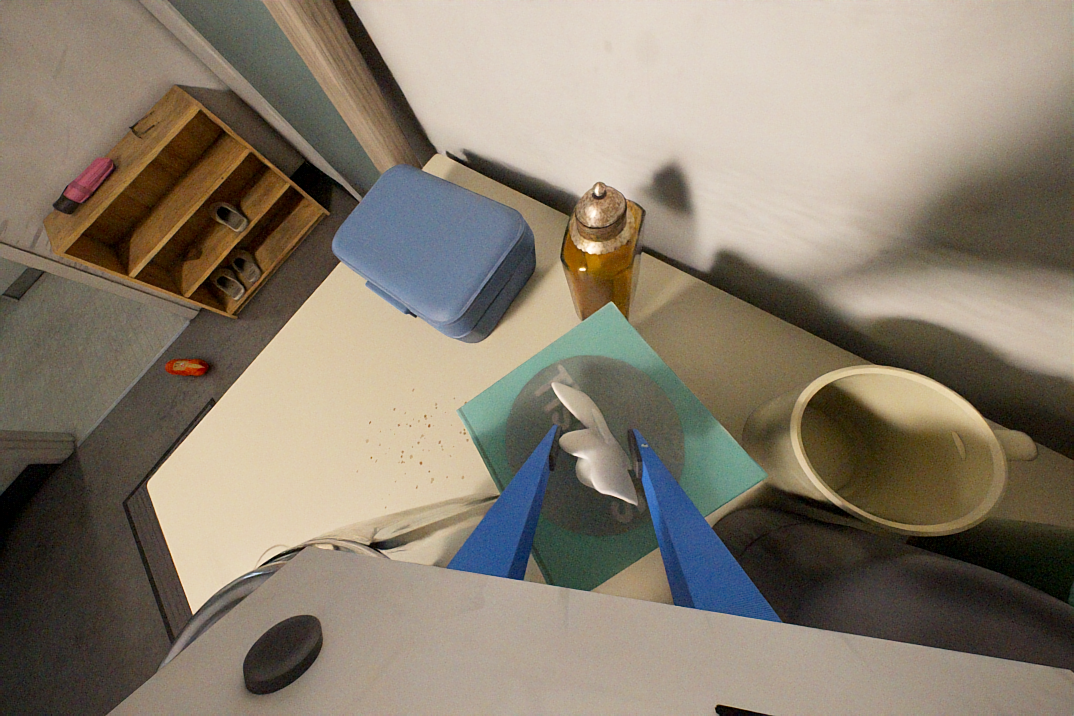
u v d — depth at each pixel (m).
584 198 0.200
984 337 0.192
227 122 1.432
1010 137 0.125
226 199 1.558
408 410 0.349
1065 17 0.099
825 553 0.132
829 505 0.168
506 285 0.312
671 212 0.276
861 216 0.182
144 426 1.582
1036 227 0.140
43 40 1.036
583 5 0.187
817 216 0.198
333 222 1.652
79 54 1.093
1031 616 0.095
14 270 2.304
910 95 0.133
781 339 0.270
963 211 0.152
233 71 1.000
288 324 0.442
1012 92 0.117
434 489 0.314
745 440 0.238
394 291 0.310
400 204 0.341
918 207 0.162
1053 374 0.184
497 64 0.268
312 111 0.800
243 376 0.436
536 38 0.225
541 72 0.246
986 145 0.131
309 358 0.412
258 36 0.608
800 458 0.169
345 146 0.874
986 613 0.097
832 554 0.129
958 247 0.164
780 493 0.222
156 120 1.208
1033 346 0.179
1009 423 0.228
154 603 1.252
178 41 1.222
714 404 0.269
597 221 0.199
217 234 1.509
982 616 0.097
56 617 1.369
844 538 0.140
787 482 0.193
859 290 0.220
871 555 0.119
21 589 1.478
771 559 0.151
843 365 0.252
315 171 1.773
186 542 0.378
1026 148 0.125
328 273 1.546
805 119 0.163
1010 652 0.093
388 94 0.445
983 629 0.096
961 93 0.124
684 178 0.239
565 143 0.293
